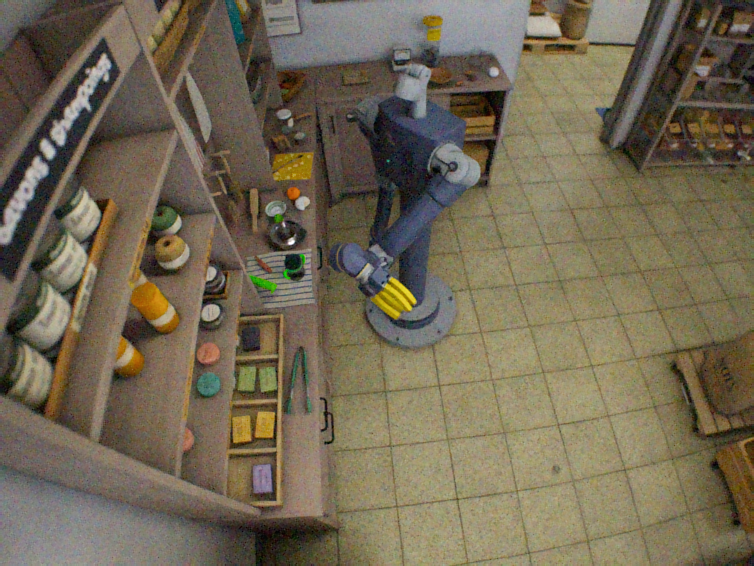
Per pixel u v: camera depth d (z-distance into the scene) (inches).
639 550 68.78
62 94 19.67
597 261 107.56
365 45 101.18
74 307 23.34
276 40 97.93
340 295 105.65
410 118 57.35
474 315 100.52
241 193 78.26
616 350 93.01
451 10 94.94
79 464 21.10
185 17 40.39
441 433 85.25
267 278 66.95
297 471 50.21
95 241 26.25
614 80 158.60
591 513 73.90
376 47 101.84
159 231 40.03
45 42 26.74
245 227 73.48
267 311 63.52
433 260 110.33
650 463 78.00
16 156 16.41
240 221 74.37
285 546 74.13
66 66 20.50
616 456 79.63
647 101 116.12
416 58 105.05
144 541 38.01
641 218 115.43
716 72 104.76
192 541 48.38
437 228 116.45
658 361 90.58
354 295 105.44
